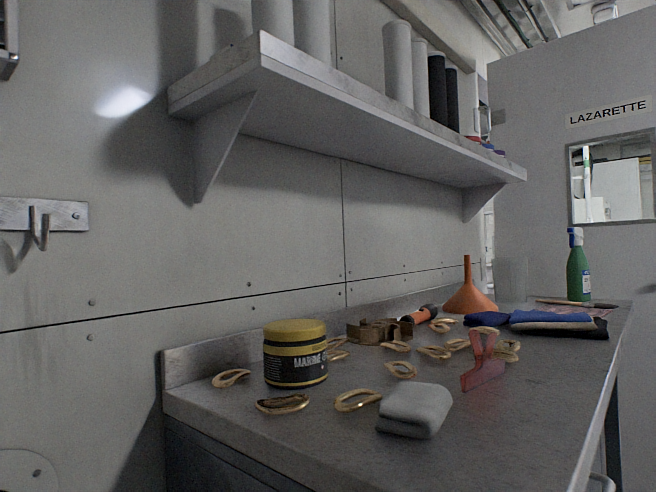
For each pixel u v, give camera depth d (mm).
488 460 364
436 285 1363
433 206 1370
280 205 807
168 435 581
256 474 443
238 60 496
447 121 996
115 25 569
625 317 994
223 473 487
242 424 462
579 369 609
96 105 545
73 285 515
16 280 470
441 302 1347
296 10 637
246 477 456
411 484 332
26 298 476
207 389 585
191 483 539
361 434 425
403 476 344
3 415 456
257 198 761
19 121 478
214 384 578
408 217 1227
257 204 761
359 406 468
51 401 492
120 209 565
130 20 586
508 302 1319
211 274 676
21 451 464
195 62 668
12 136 472
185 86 583
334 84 575
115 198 560
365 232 1041
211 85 537
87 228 525
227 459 481
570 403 484
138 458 570
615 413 1248
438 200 1404
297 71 515
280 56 492
